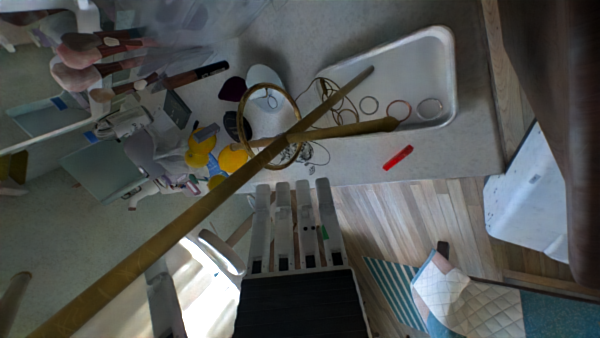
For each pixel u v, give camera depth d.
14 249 0.993
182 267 1.422
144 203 1.371
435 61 0.190
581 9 0.077
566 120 0.102
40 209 1.063
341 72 0.244
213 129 0.467
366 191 1.363
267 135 0.401
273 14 0.254
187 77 0.295
